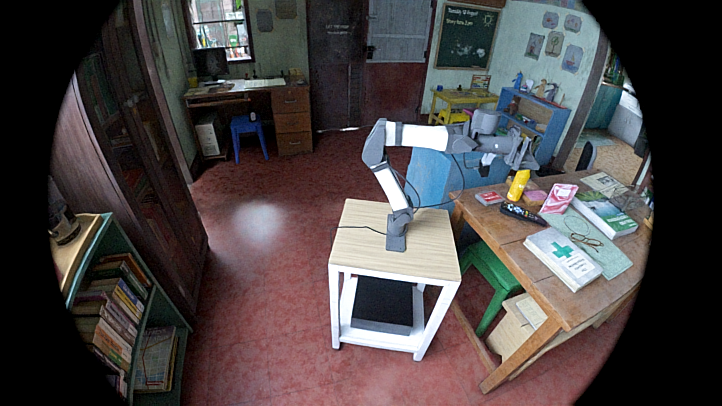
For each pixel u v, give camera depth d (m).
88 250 0.698
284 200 2.328
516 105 3.181
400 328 1.206
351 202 1.171
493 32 3.355
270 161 2.885
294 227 2.054
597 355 1.217
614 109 4.077
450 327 1.428
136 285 0.951
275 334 1.380
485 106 3.887
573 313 0.703
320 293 1.594
